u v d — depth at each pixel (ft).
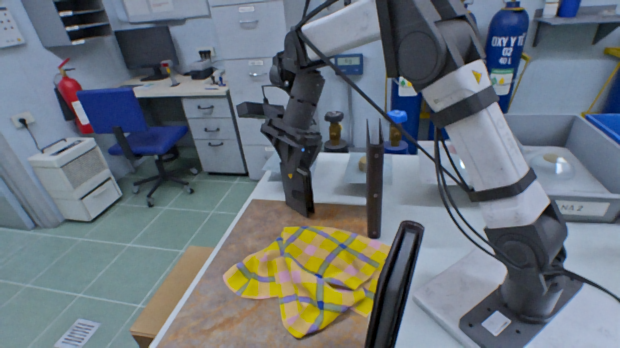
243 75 6.863
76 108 7.444
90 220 7.395
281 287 1.693
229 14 6.229
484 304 1.424
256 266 1.780
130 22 8.844
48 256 6.588
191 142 10.757
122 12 8.798
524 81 7.478
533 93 7.573
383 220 2.111
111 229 7.198
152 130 8.067
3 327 5.153
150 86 8.083
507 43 6.395
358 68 7.913
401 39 1.195
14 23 6.322
